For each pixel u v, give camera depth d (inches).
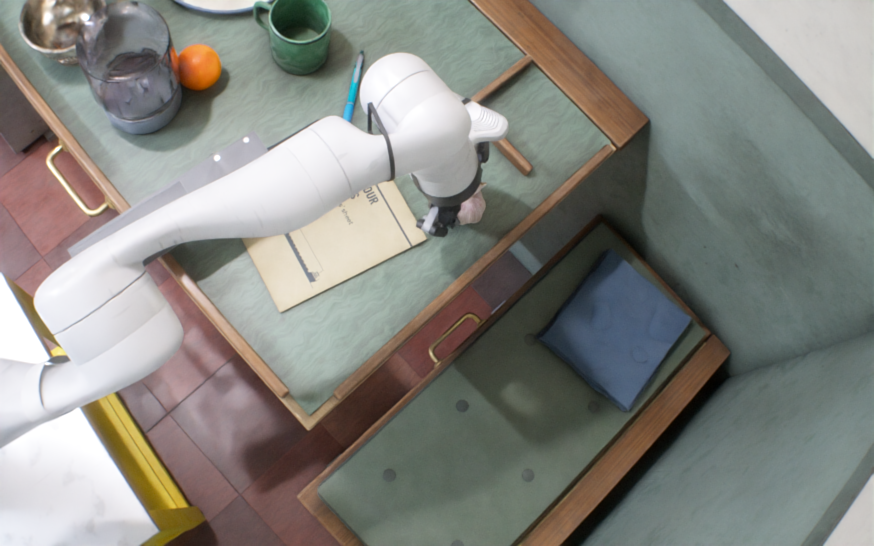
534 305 52.06
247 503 62.70
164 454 62.51
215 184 24.46
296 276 38.74
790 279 44.77
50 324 22.46
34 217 65.63
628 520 49.43
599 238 54.23
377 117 25.80
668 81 41.69
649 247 54.50
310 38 42.40
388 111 26.27
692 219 48.49
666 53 40.31
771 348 50.95
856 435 33.70
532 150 43.06
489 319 52.44
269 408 65.13
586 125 44.12
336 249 39.47
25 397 23.88
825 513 30.11
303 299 38.48
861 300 40.96
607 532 50.64
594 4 41.88
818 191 38.35
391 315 39.23
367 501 46.79
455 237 40.91
